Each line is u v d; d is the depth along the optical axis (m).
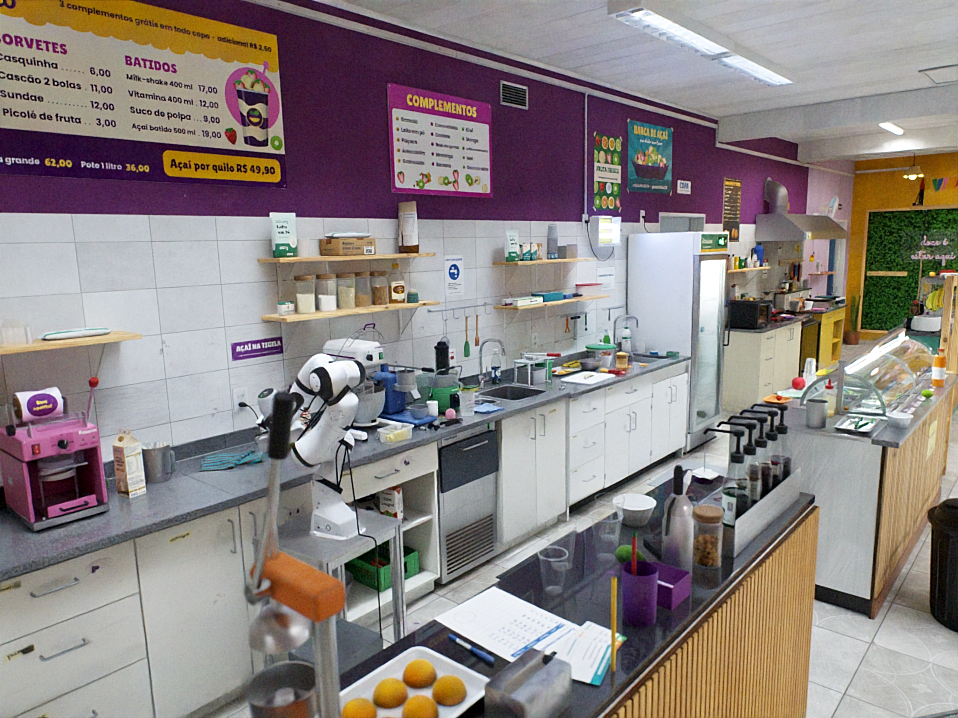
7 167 2.548
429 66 4.089
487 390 4.482
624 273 6.056
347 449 2.663
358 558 3.824
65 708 2.297
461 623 1.643
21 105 2.562
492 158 4.594
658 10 3.671
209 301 3.192
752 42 4.485
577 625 1.624
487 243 4.633
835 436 3.327
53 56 2.625
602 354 5.320
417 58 4.012
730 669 1.843
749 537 2.030
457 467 3.686
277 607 1.009
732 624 1.821
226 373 3.291
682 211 6.807
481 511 3.912
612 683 1.408
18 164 2.573
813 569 2.402
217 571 2.671
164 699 2.557
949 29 4.300
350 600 3.427
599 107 5.509
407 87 3.969
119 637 2.410
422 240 4.178
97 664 2.362
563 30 4.137
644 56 4.764
